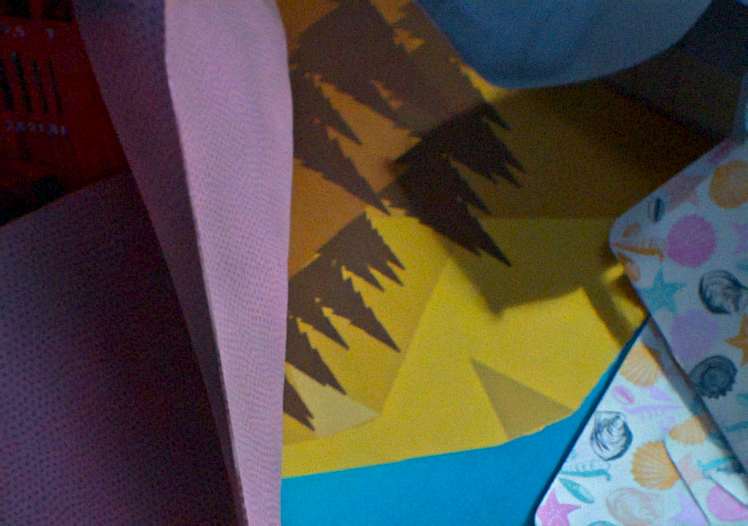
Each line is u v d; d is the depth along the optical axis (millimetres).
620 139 470
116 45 283
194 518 422
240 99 408
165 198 296
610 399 431
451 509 423
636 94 440
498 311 447
